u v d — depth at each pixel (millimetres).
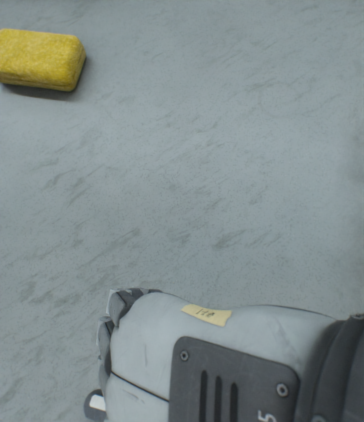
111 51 380
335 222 297
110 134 345
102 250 305
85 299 292
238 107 344
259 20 379
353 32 364
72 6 408
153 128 343
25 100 367
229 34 376
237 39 373
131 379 93
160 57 372
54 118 356
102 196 323
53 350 280
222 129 337
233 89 352
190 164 327
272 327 78
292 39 367
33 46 345
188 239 303
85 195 324
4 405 270
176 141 336
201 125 340
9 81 361
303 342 72
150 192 321
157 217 312
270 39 369
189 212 311
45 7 410
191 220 308
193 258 297
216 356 78
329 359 58
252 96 347
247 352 75
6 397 271
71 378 272
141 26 389
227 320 86
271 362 70
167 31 384
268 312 83
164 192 319
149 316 97
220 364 76
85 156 338
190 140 336
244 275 289
